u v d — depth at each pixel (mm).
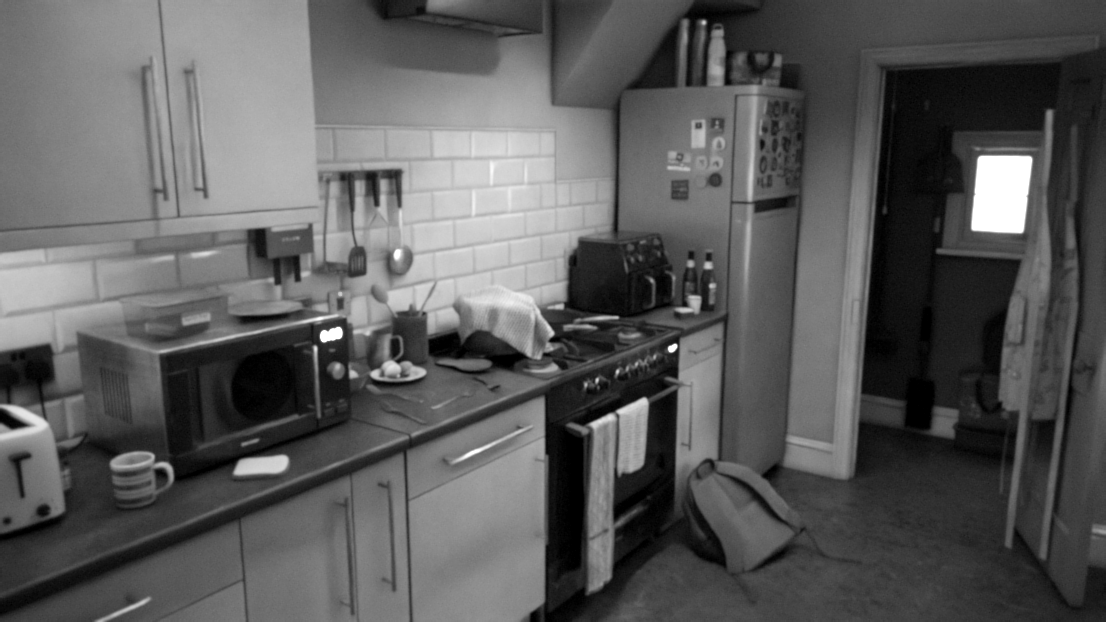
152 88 1792
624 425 2911
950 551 3431
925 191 4547
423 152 2898
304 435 2123
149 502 1719
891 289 4786
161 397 1809
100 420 1988
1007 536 3227
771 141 3644
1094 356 2902
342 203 2637
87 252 2028
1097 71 2993
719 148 3568
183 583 1678
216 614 1749
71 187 1683
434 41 2890
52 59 1628
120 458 1734
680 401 3425
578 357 2918
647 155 3781
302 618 1937
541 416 2626
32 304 1942
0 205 1585
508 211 3319
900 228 4705
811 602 3051
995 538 3544
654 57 3768
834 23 3833
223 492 1782
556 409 2681
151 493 1722
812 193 4016
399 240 2854
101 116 1714
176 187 1862
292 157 2096
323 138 2549
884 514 3765
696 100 3601
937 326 4675
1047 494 3195
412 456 2171
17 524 1582
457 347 3031
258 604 1832
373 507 2079
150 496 1720
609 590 3127
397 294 2877
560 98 3474
